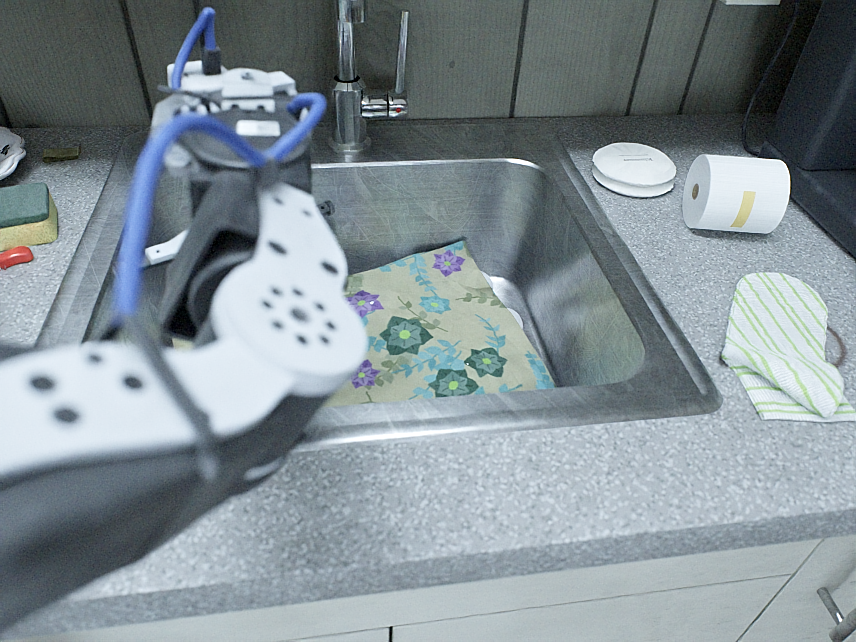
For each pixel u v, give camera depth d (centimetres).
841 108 67.2
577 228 68.9
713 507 43.6
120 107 80.2
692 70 88.7
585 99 88.7
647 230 68.9
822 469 46.4
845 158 71.6
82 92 78.4
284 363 22.4
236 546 39.9
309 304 25.6
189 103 37.8
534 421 47.9
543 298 79.1
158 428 18.3
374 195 79.1
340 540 40.5
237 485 23.6
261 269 25.4
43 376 17.4
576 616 59.2
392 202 80.1
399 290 78.8
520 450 46.4
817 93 69.0
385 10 77.3
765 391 51.3
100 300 56.4
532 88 86.6
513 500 43.2
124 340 60.6
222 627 50.4
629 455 46.5
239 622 50.2
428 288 79.7
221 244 29.0
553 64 84.8
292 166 32.6
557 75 85.9
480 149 80.5
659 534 42.4
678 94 90.3
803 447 47.8
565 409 49.0
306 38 78.1
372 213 80.6
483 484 44.1
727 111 93.3
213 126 24.5
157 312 70.9
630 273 62.5
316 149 78.5
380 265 85.4
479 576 42.5
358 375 68.7
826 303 60.8
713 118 91.4
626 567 54.0
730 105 92.7
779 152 75.9
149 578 38.1
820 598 65.3
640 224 69.7
